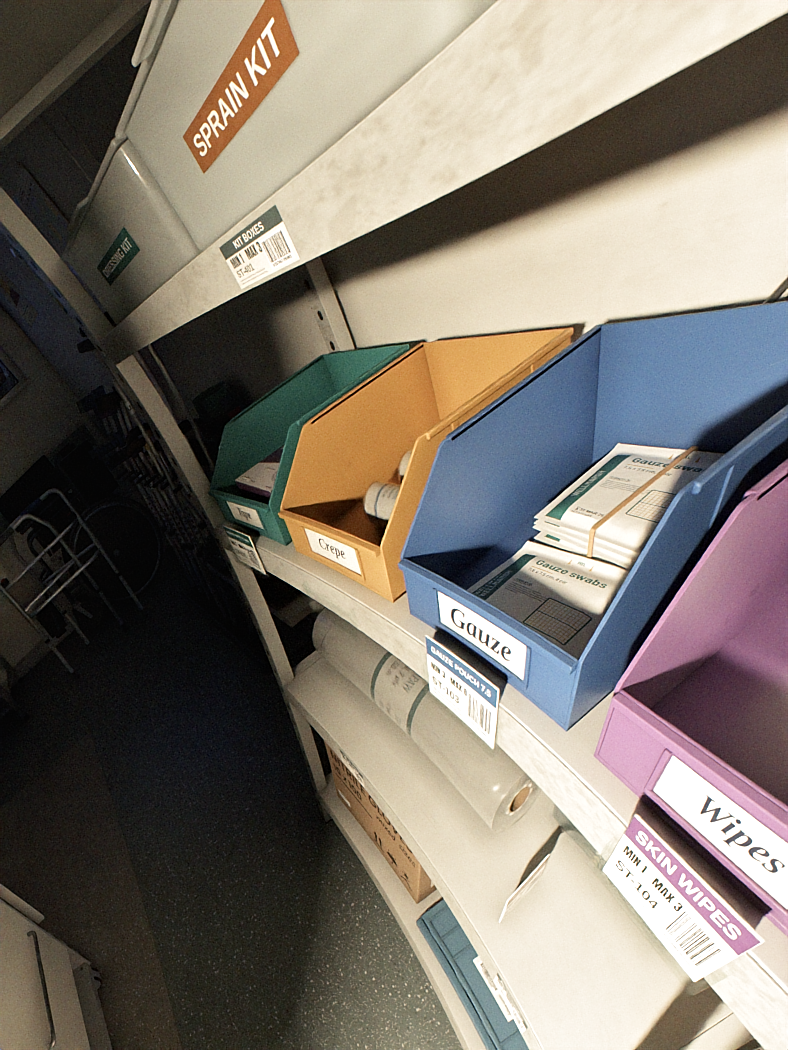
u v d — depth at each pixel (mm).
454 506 214
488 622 192
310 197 84
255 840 1236
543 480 174
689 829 83
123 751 1896
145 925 1403
